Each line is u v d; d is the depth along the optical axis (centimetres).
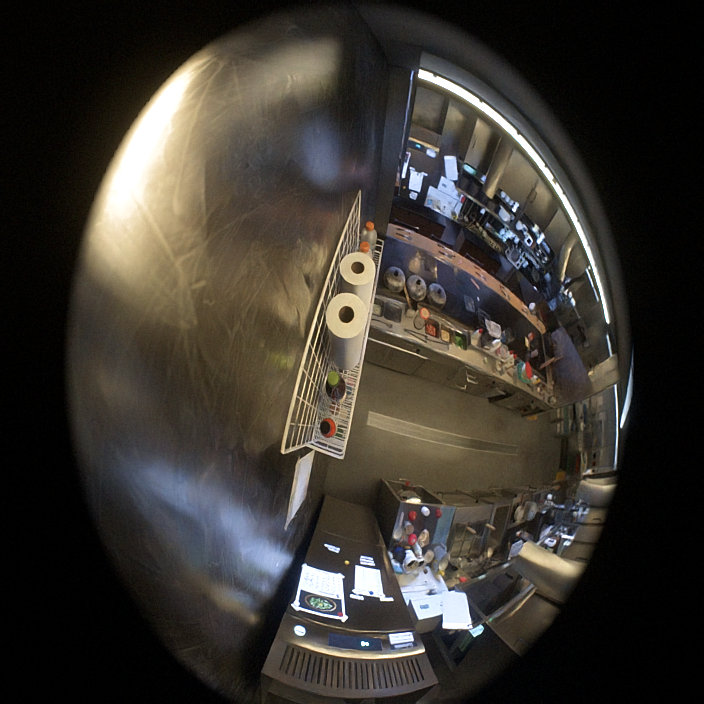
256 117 6.3
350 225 56.6
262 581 24.9
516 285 287.9
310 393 51.3
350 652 20.6
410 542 99.4
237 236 11.5
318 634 26.8
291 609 35.1
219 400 13.8
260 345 20.3
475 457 195.7
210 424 12.6
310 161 18.0
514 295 168.9
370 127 42.3
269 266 18.1
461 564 72.4
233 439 16.7
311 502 97.4
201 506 10.4
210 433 12.6
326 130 17.6
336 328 41.4
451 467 194.8
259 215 13.3
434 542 102.2
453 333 148.2
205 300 10.0
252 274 15.4
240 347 16.2
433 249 176.7
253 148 8.3
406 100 52.6
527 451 187.0
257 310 18.0
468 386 189.1
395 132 81.0
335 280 50.3
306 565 65.5
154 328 5.5
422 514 110.5
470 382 177.5
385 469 197.9
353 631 31.2
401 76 35.0
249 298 16.0
